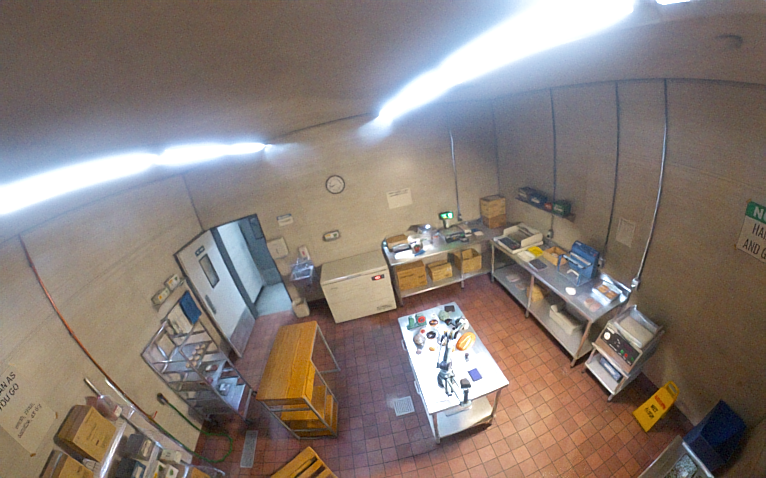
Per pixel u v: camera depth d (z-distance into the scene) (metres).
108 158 0.672
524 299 3.361
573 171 2.494
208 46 0.450
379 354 3.343
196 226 3.481
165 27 0.280
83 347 1.047
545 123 2.694
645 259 1.702
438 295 4.304
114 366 1.352
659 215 1.461
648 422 1.263
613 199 1.979
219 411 2.314
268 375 2.075
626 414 1.529
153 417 1.511
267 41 0.567
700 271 1.072
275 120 2.033
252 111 1.401
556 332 2.647
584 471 1.270
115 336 1.489
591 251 2.355
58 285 0.944
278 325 4.303
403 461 1.921
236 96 0.980
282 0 0.383
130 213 2.030
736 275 0.708
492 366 1.861
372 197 4.043
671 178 1.247
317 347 3.656
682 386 1.150
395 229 4.345
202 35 0.387
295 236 4.062
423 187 4.128
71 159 0.478
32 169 0.285
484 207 4.214
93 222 1.451
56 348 0.776
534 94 2.674
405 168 3.943
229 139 2.136
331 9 0.489
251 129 2.059
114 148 0.741
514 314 3.448
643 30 0.434
